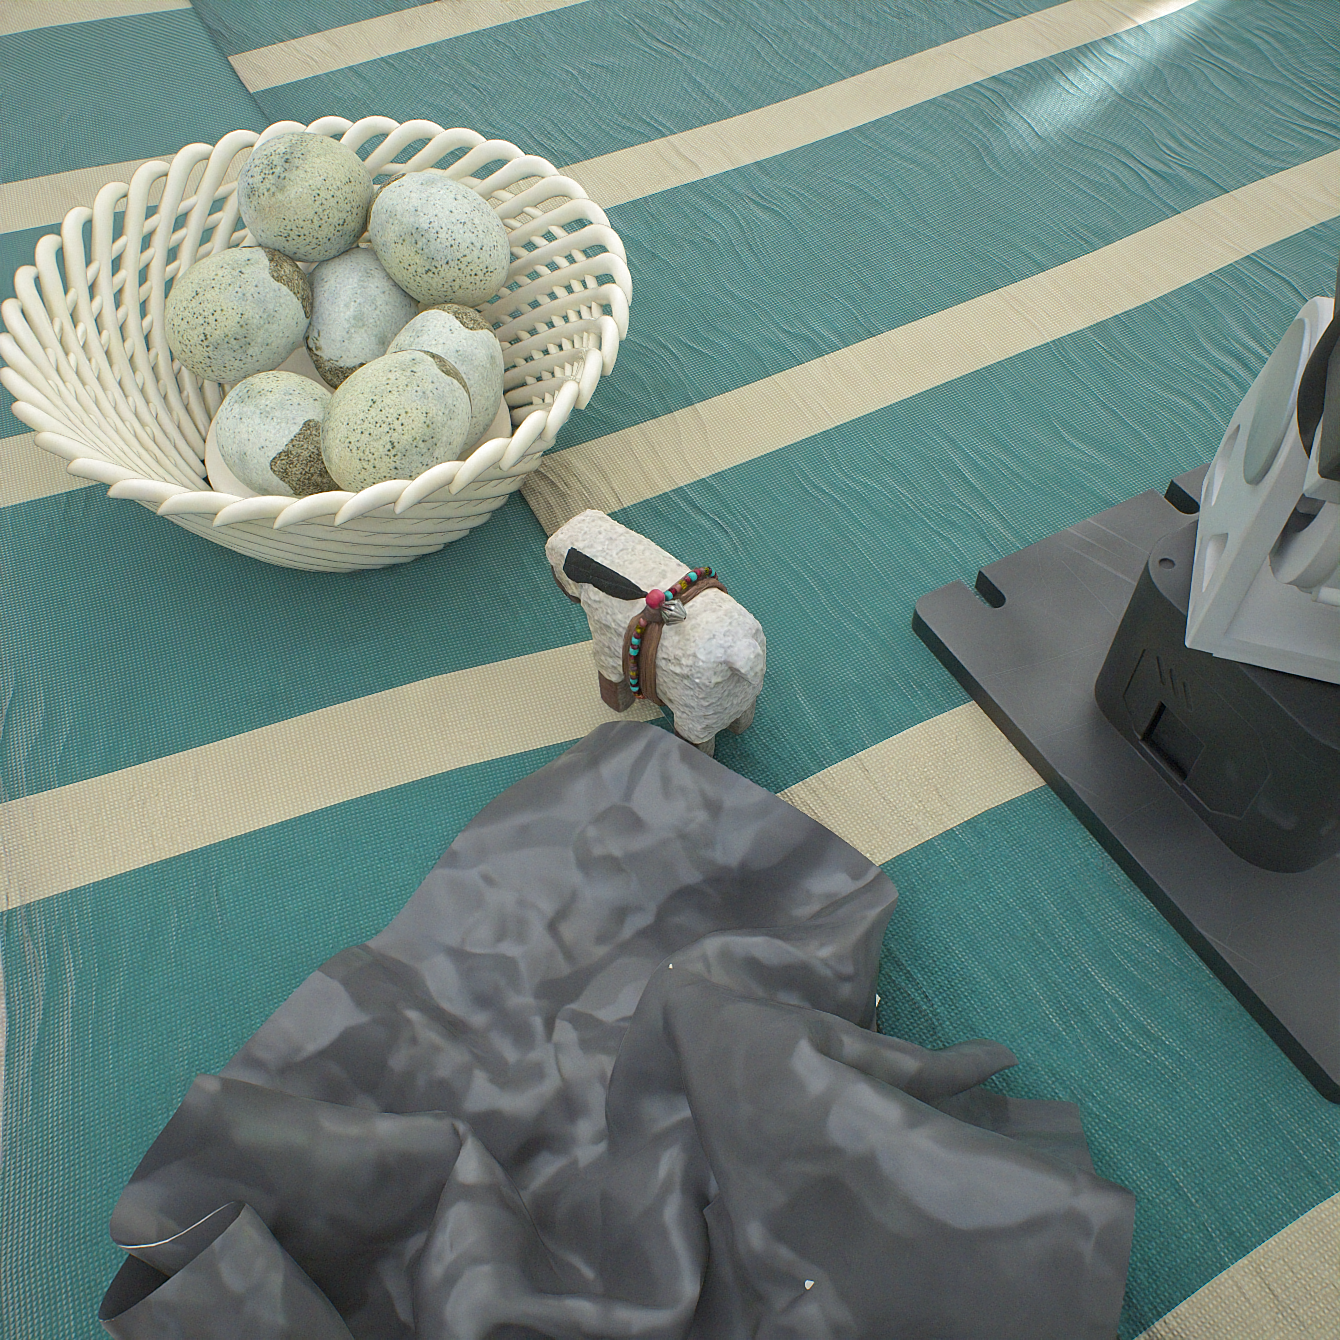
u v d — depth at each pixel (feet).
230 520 1.200
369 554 1.355
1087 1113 1.092
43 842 1.253
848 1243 0.843
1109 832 1.218
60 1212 1.059
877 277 1.754
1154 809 1.229
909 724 1.323
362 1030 1.057
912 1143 0.824
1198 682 1.149
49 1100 1.110
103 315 1.474
